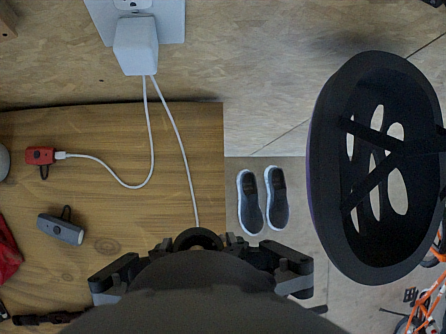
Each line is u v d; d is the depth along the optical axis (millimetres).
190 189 470
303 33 285
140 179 460
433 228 276
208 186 475
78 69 339
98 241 437
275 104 550
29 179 428
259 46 318
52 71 329
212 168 479
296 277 154
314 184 264
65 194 437
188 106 485
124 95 463
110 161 456
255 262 201
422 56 302
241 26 274
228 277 95
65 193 437
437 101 277
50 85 376
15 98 400
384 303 1393
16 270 390
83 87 405
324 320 52
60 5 197
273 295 65
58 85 381
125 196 453
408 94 297
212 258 112
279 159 1394
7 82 328
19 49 250
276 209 1298
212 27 274
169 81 417
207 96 495
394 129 776
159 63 352
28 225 417
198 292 68
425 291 1226
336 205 253
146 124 472
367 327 1361
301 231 1369
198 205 469
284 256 171
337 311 1347
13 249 390
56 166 439
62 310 407
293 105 557
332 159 255
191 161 475
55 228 389
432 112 276
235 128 756
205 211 469
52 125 446
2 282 361
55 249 421
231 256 121
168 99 501
